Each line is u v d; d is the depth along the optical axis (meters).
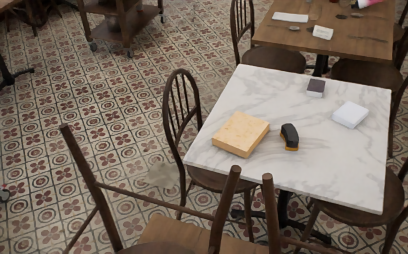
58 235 2.136
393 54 2.866
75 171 2.483
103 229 2.152
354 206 1.291
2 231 2.172
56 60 3.496
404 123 2.676
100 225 2.172
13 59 3.543
